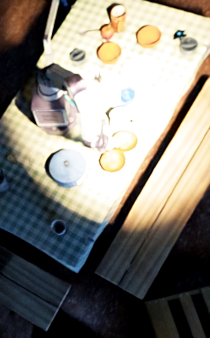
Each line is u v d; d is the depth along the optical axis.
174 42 1.509
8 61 2.622
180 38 1.502
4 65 2.622
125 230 1.658
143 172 2.164
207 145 1.663
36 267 1.720
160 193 1.661
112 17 1.514
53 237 1.427
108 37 1.551
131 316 1.977
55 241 1.420
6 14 2.738
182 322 1.907
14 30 2.680
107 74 1.550
